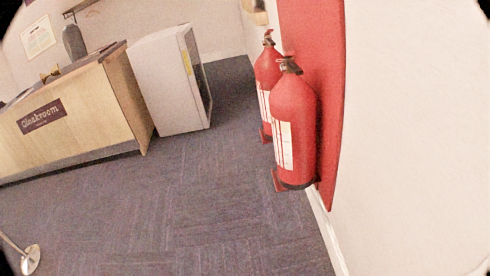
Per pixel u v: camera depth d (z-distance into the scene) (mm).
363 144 564
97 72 1344
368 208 587
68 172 1867
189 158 1743
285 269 998
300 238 1116
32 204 1561
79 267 1064
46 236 1257
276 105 744
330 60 609
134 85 1850
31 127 1454
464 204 229
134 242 1212
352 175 673
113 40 2982
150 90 1719
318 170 1001
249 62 3154
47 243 1204
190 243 1182
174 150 1851
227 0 2934
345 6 453
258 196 1375
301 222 1189
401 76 345
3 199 1679
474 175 208
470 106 201
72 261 1096
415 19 256
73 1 2381
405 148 381
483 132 184
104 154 1768
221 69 3107
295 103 715
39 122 1449
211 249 1140
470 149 213
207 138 1904
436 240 295
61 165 1762
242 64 3131
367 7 371
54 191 1671
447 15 189
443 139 270
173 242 1196
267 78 1003
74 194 1605
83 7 2503
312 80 816
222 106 2276
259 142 1761
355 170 645
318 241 1083
